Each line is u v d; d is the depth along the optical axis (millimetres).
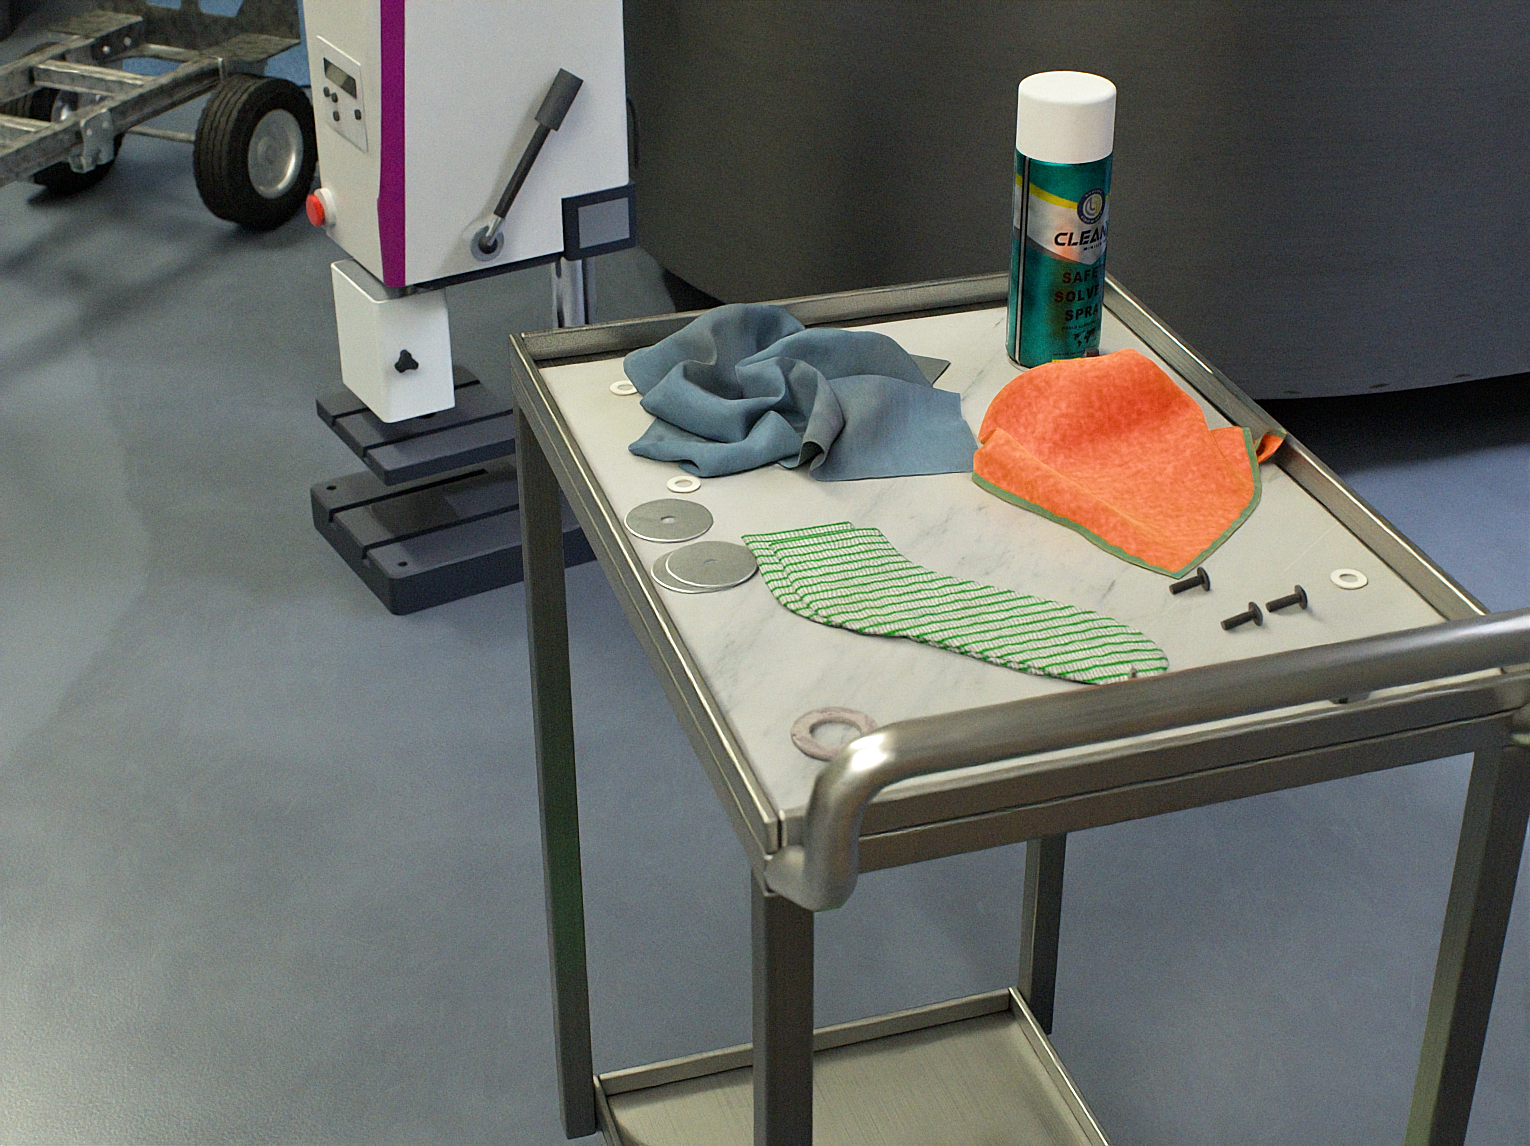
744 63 3072
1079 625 1237
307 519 3030
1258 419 1427
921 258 3019
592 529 1355
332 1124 2059
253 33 3929
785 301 1580
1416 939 2275
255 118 3789
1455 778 2511
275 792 2500
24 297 3672
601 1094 1847
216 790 2503
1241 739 1128
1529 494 3075
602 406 1484
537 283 3705
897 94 2931
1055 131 1437
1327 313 2951
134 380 3401
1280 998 2200
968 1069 1899
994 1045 1924
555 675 1646
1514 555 2933
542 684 1646
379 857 2399
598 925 2302
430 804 2480
